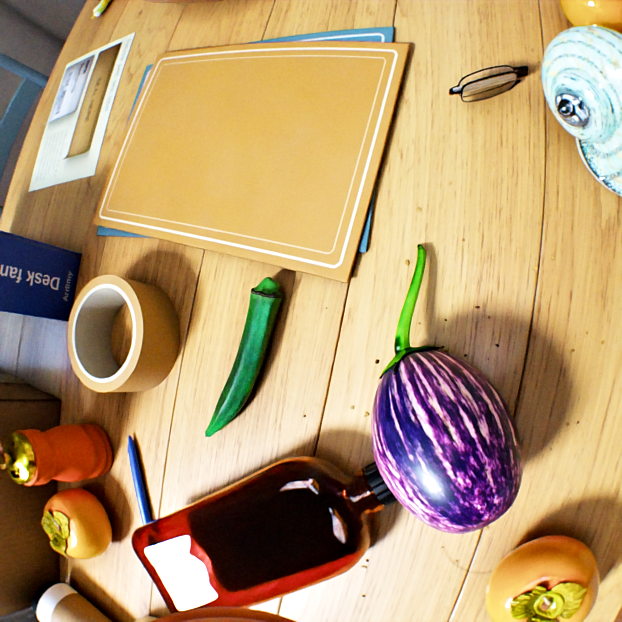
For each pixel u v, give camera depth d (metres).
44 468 0.323
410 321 0.288
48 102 0.550
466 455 0.208
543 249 0.282
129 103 0.465
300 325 0.344
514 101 0.301
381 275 0.325
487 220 0.300
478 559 0.266
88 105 0.497
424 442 0.218
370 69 0.342
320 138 0.350
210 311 0.377
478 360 0.290
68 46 0.563
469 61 0.319
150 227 0.406
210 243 0.376
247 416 0.350
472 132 0.312
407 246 0.320
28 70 0.768
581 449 0.252
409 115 0.333
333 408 0.325
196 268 0.389
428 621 0.269
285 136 0.363
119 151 0.443
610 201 0.265
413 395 0.235
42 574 0.393
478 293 0.297
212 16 0.439
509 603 0.202
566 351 0.267
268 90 0.378
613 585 0.220
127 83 0.475
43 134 0.537
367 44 0.346
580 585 0.189
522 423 0.272
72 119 0.508
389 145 0.336
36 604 0.347
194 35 0.444
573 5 0.248
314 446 0.326
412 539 0.287
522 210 0.291
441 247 0.311
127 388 0.359
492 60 0.311
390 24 0.351
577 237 0.273
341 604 0.297
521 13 0.305
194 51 0.426
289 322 0.348
